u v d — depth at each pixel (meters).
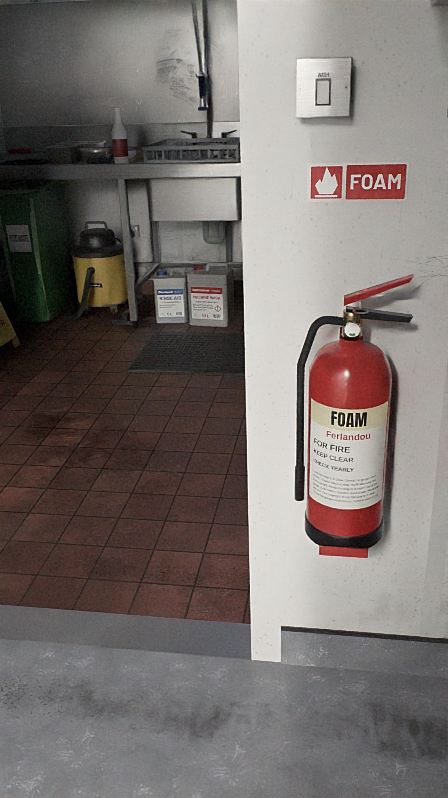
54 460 2.613
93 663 1.684
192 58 4.042
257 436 1.433
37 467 2.568
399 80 1.132
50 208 4.071
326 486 1.272
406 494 1.438
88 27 4.054
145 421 2.895
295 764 1.419
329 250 1.258
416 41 1.106
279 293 1.304
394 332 1.303
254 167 1.219
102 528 2.200
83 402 3.089
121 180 3.686
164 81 4.114
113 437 2.771
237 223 4.397
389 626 1.582
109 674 1.651
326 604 1.582
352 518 1.283
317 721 1.513
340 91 1.112
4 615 1.848
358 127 1.169
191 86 4.104
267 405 1.401
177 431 2.803
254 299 1.315
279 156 1.205
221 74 4.055
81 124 4.281
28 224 3.911
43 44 4.126
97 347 3.740
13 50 4.163
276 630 1.633
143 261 4.585
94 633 1.777
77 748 1.468
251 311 1.326
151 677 1.639
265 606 1.609
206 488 2.400
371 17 1.101
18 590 1.938
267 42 1.137
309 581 1.562
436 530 1.461
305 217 1.241
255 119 1.187
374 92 1.144
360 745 1.455
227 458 2.588
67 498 2.367
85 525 2.218
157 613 1.838
